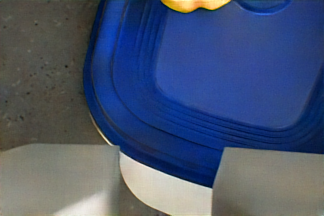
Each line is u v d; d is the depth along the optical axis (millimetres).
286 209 90
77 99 393
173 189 332
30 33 406
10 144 384
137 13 319
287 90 308
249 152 117
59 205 89
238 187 98
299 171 107
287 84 309
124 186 377
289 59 313
